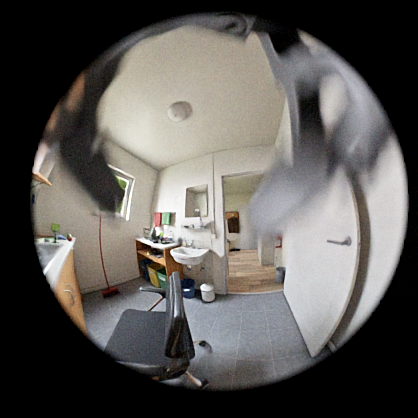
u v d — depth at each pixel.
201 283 1.125
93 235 0.485
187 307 0.667
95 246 0.470
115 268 0.662
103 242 0.621
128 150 1.091
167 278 0.899
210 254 1.216
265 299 0.735
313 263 0.396
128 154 1.150
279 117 0.787
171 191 1.707
